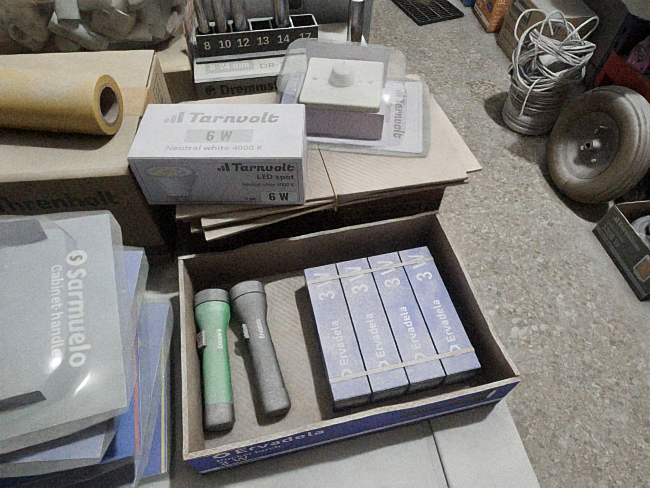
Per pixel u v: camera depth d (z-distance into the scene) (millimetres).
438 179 439
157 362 403
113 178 391
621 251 1475
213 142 381
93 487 340
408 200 473
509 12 2229
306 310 465
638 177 1418
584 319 1378
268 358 405
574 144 1645
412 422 396
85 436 284
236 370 426
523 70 1775
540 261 1508
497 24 2414
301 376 422
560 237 1575
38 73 375
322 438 367
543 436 1163
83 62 480
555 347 1318
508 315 1378
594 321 1375
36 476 301
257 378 398
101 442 283
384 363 395
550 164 1708
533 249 1539
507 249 1535
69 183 389
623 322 1376
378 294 439
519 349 1310
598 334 1348
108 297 316
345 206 468
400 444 395
